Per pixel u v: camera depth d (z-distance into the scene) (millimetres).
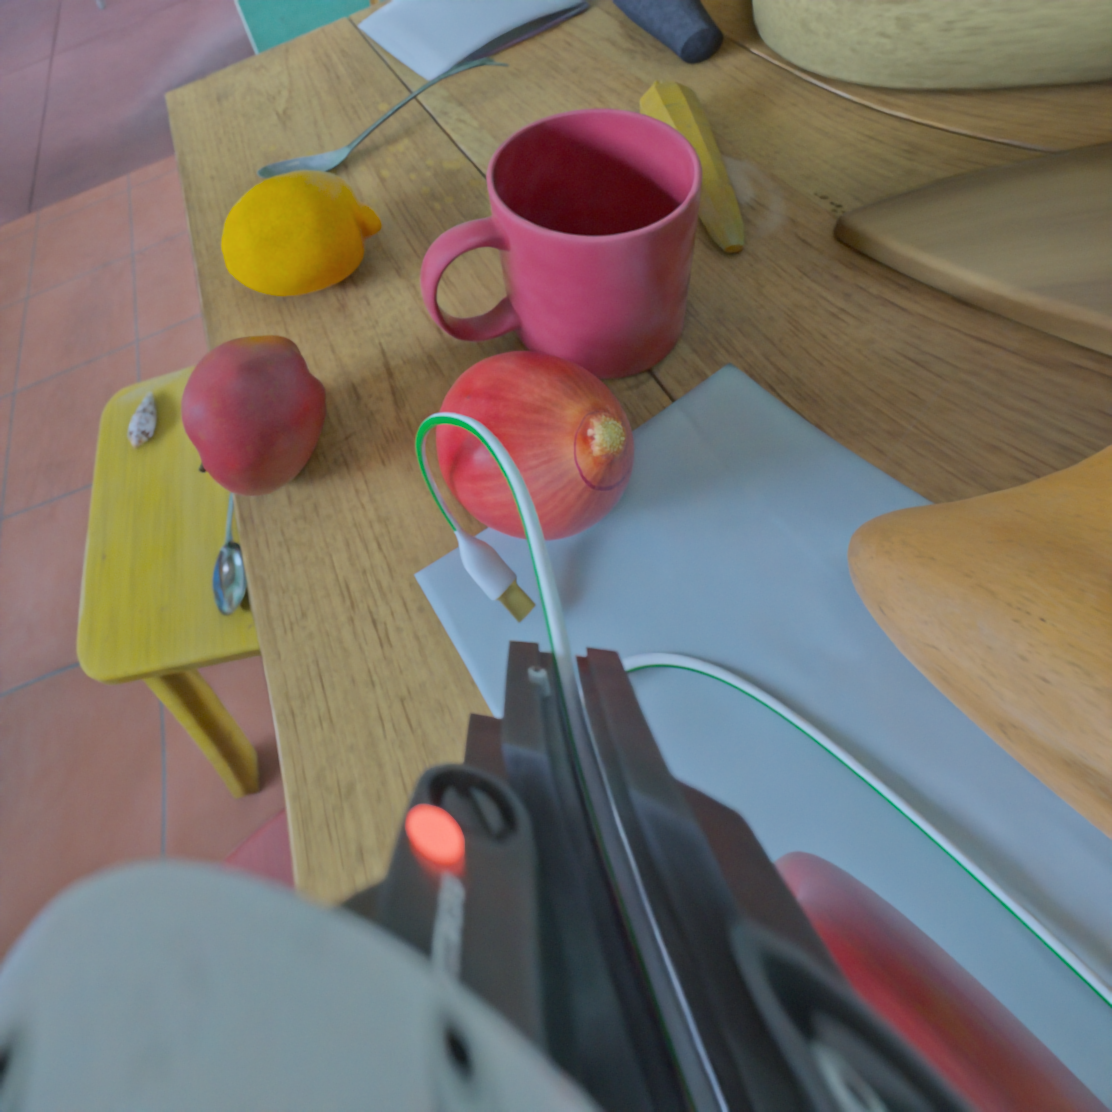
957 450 240
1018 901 191
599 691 92
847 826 197
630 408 281
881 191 317
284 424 274
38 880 826
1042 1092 151
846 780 200
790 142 356
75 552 1110
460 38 520
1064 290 258
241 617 535
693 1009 73
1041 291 258
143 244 1691
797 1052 64
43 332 1564
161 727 869
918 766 202
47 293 1671
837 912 158
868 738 204
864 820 197
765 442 251
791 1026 65
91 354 1455
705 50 416
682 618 221
